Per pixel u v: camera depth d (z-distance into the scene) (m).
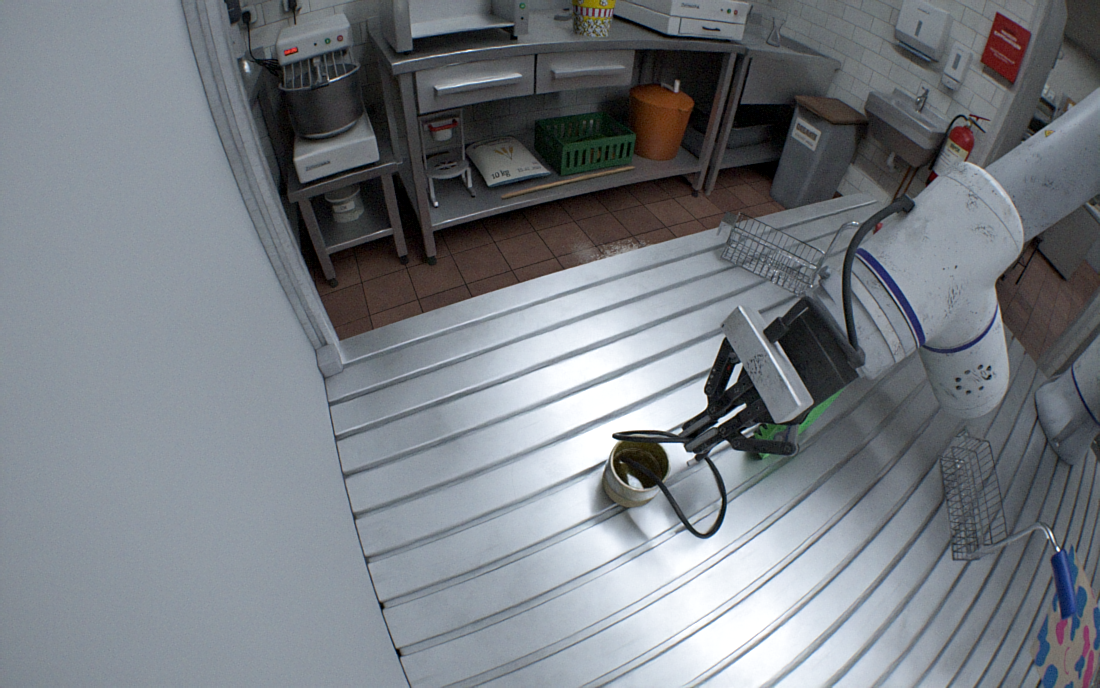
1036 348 1.736
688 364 0.565
